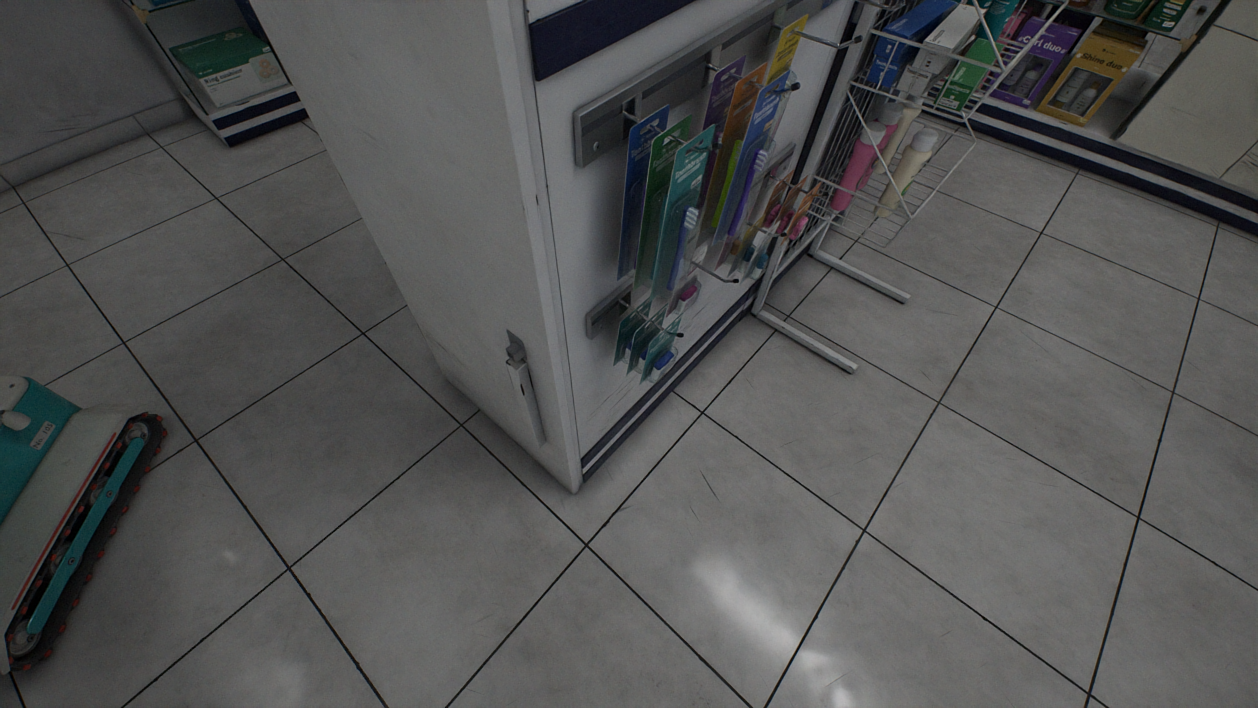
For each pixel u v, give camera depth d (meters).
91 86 1.678
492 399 1.041
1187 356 1.321
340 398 1.215
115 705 0.865
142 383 1.235
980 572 1.005
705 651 0.917
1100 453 1.158
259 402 1.207
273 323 1.347
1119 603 0.977
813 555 1.016
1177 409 1.228
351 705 0.868
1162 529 1.060
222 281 1.432
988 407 1.224
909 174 0.968
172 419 1.179
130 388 1.226
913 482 1.110
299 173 1.727
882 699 0.882
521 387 0.759
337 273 1.458
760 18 0.581
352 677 0.891
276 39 0.610
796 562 1.008
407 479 1.098
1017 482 1.115
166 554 1.007
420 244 0.726
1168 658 0.924
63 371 1.252
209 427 1.168
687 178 0.492
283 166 1.748
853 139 1.217
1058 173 1.776
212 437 1.153
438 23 0.376
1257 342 1.351
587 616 0.946
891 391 1.246
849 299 1.424
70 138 1.702
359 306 1.386
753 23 0.576
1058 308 1.412
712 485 1.097
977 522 1.062
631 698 0.876
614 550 1.015
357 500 1.071
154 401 1.206
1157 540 1.047
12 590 0.845
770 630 0.938
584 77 0.432
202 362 1.272
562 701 0.872
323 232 1.558
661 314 0.720
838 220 1.625
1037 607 0.971
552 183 0.474
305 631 0.931
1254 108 1.422
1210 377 1.284
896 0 0.908
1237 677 0.903
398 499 1.072
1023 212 1.652
